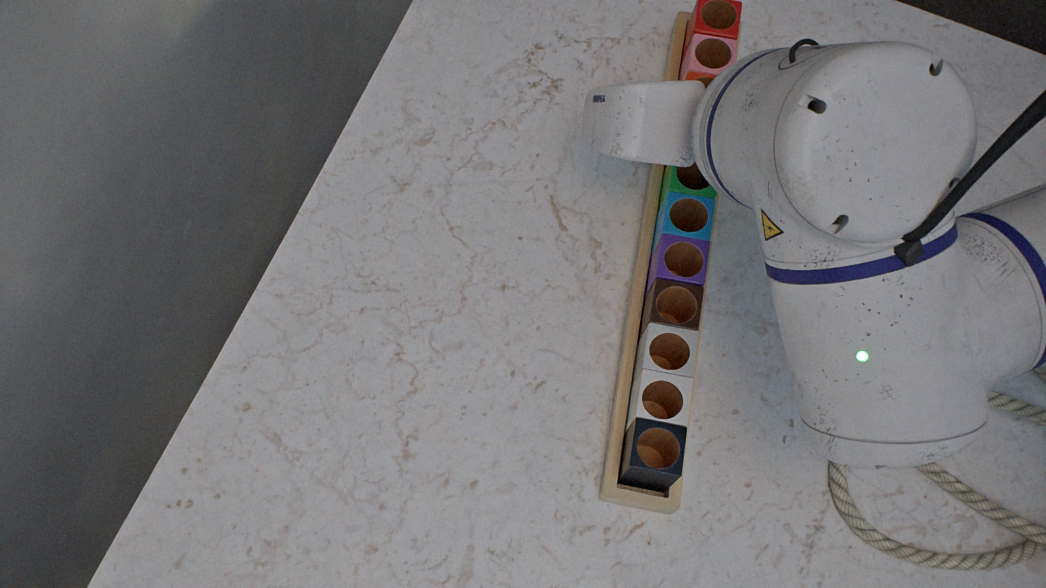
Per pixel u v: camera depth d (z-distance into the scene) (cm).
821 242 52.4
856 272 52.1
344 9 119.5
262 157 111.5
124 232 87.4
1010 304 53.9
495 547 71.5
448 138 82.9
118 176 82.9
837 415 56.1
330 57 120.8
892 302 52.3
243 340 76.5
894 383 53.7
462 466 73.5
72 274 81.7
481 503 72.6
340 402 75.0
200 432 74.0
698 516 72.6
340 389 75.3
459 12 87.1
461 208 80.7
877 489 73.6
